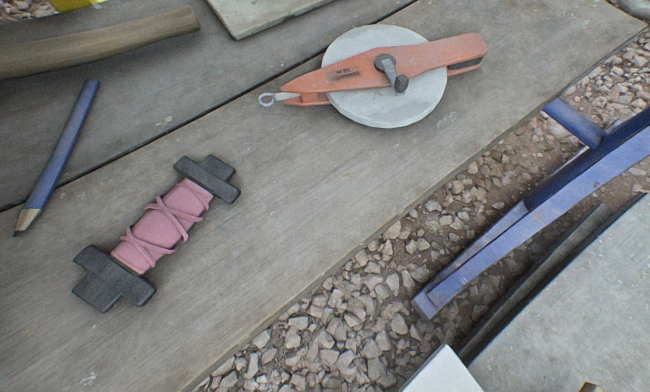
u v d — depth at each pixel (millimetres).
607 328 461
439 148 399
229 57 449
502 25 497
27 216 341
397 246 625
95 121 397
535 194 602
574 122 475
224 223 348
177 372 292
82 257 319
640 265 500
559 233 649
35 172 367
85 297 305
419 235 632
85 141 385
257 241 341
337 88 399
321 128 405
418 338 552
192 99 417
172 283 322
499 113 426
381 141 400
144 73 431
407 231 629
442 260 611
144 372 292
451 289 520
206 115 407
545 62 467
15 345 303
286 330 558
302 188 369
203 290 320
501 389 424
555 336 452
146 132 393
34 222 344
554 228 652
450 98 434
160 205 337
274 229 347
